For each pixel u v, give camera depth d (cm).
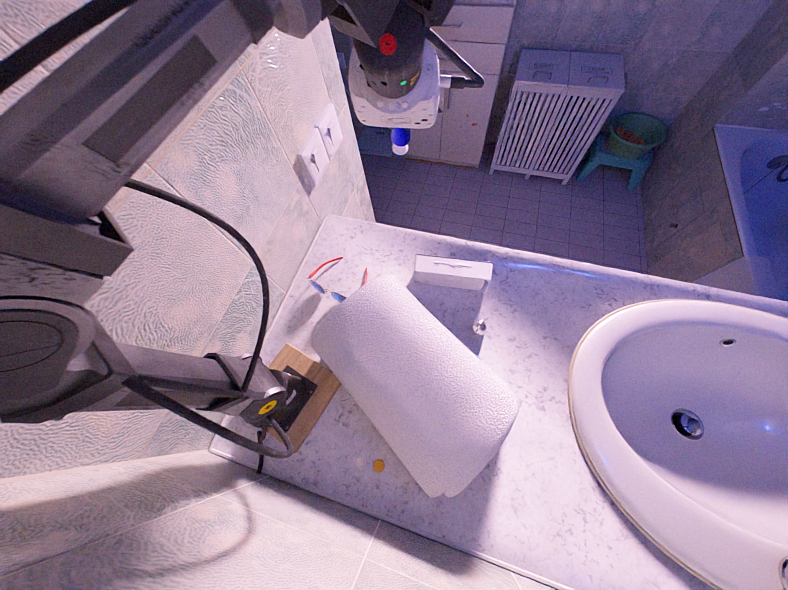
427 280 57.7
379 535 37.8
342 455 47.2
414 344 42.3
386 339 43.0
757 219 149.9
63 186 12.5
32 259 12.0
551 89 138.0
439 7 19.1
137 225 30.7
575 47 146.0
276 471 46.8
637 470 42.5
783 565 36.8
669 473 50.1
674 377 59.3
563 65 140.1
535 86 138.7
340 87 63.2
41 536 20.7
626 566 38.9
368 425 48.8
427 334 43.3
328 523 36.6
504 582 35.7
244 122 40.9
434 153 187.3
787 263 137.4
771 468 51.6
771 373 53.3
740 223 108.0
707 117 136.9
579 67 138.5
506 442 46.3
